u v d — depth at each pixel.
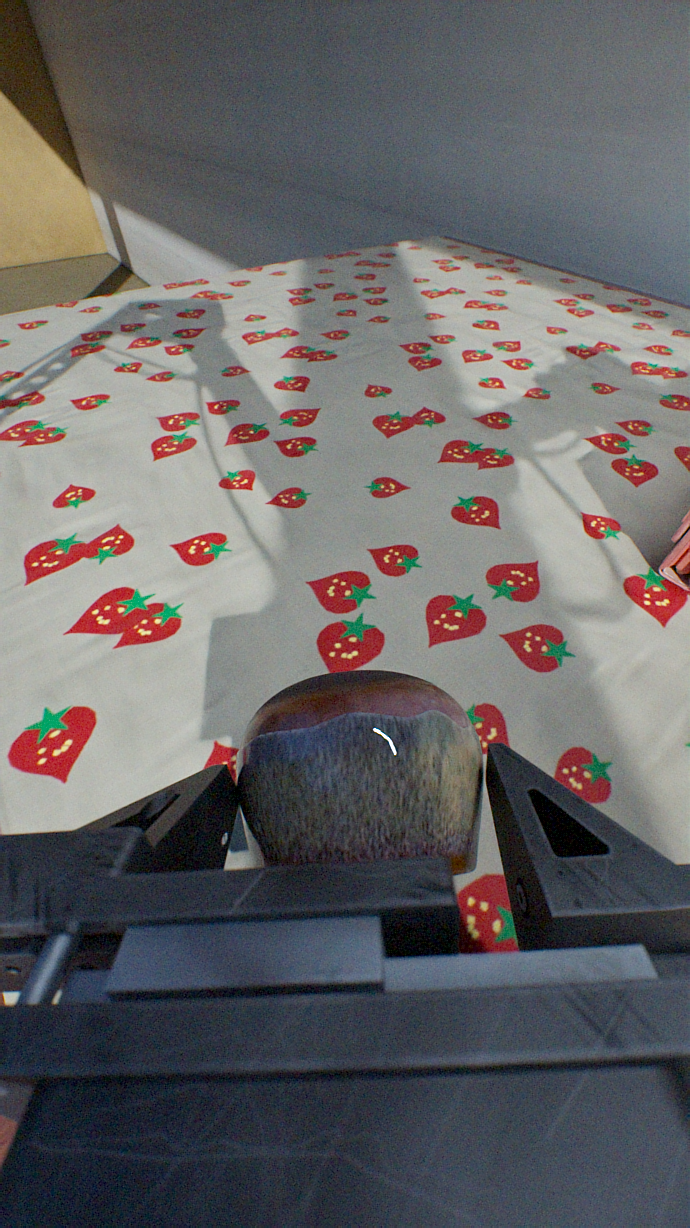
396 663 0.227
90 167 2.877
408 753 0.107
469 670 0.225
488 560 0.276
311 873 0.068
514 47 0.717
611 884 0.084
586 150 0.702
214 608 0.249
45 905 0.069
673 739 0.203
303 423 0.380
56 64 2.542
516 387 0.429
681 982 0.052
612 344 0.503
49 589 0.257
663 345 0.504
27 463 0.338
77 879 0.072
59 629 0.239
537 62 0.701
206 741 0.200
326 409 0.396
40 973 0.064
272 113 1.255
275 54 1.145
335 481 0.327
